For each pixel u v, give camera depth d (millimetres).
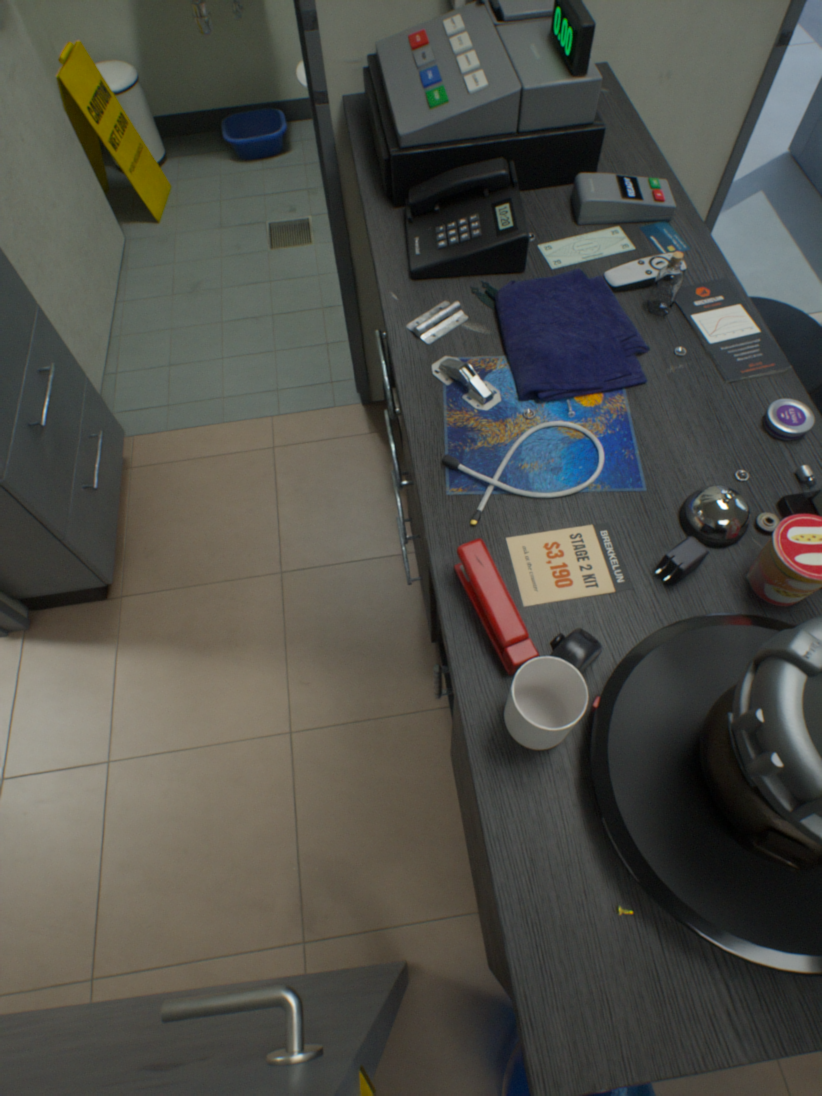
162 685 1808
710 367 983
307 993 1076
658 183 1152
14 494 1450
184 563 1998
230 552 2010
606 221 1154
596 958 621
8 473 1423
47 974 1481
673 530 848
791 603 783
